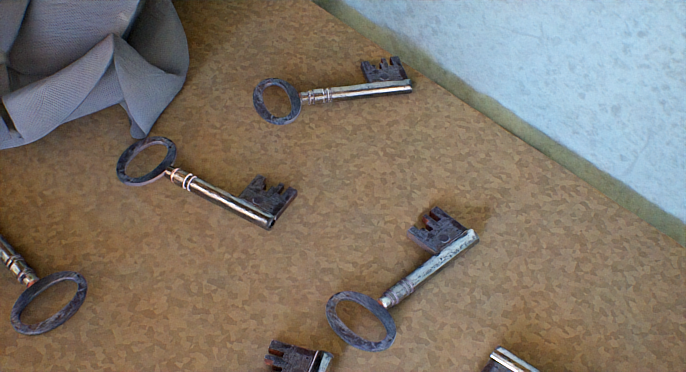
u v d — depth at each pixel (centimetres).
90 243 66.5
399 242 68.2
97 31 73.6
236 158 72.3
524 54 73.8
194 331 62.6
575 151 75.7
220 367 61.0
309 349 61.3
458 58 79.2
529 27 71.9
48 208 68.2
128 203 68.9
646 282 67.3
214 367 61.0
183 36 75.6
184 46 75.3
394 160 73.1
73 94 68.8
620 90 69.1
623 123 70.6
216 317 63.3
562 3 68.4
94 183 69.9
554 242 69.0
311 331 63.1
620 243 69.3
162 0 76.6
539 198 71.6
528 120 77.5
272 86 77.4
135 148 71.3
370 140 74.3
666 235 70.1
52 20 73.8
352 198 70.5
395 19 82.1
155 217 68.3
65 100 68.9
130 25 76.4
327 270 66.3
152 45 74.8
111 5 73.2
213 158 72.2
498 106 79.0
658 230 70.3
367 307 63.8
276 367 60.6
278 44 80.7
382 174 72.2
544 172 73.3
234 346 62.0
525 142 75.2
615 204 71.7
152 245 66.7
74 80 68.9
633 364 63.0
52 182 69.8
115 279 64.8
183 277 65.2
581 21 68.1
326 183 71.3
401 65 78.9
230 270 65.8
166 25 75.3
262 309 63.9
